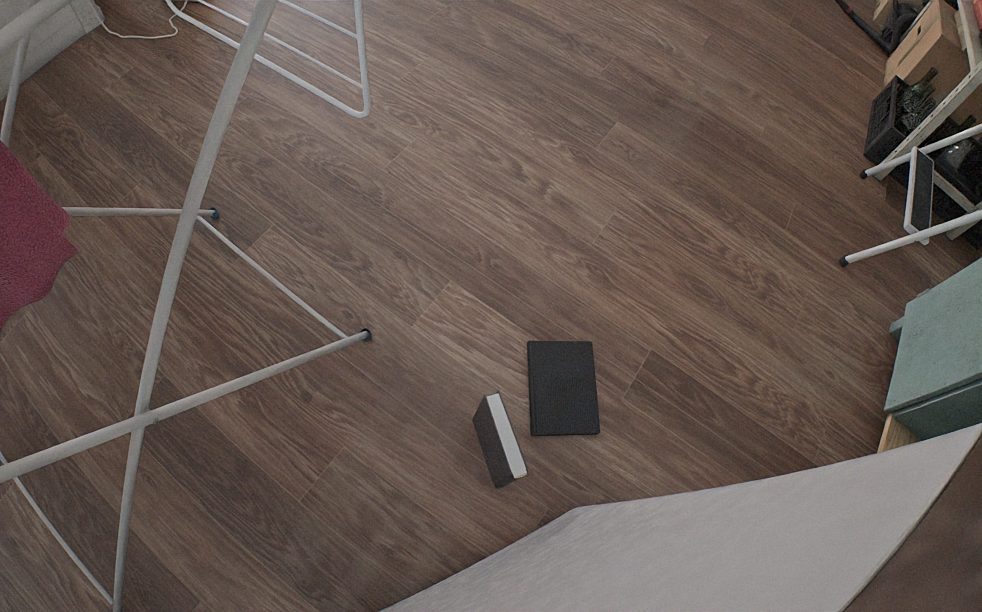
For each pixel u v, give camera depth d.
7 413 0.939
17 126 1.304
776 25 1.827
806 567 0.208
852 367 1.166
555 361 1.098
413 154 1.336
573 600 0.383
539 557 0.647
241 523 0.914
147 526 0.886
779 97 1.604
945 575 0.125
